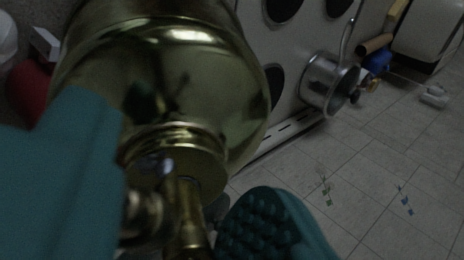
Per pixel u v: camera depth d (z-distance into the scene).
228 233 0.079
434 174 0.921
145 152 0.083
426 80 1.520
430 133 1.112
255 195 0.077
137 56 0.085
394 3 1.096
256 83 0.102
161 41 0.086
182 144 0.084
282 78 0.807
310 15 0.757
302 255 0.054
